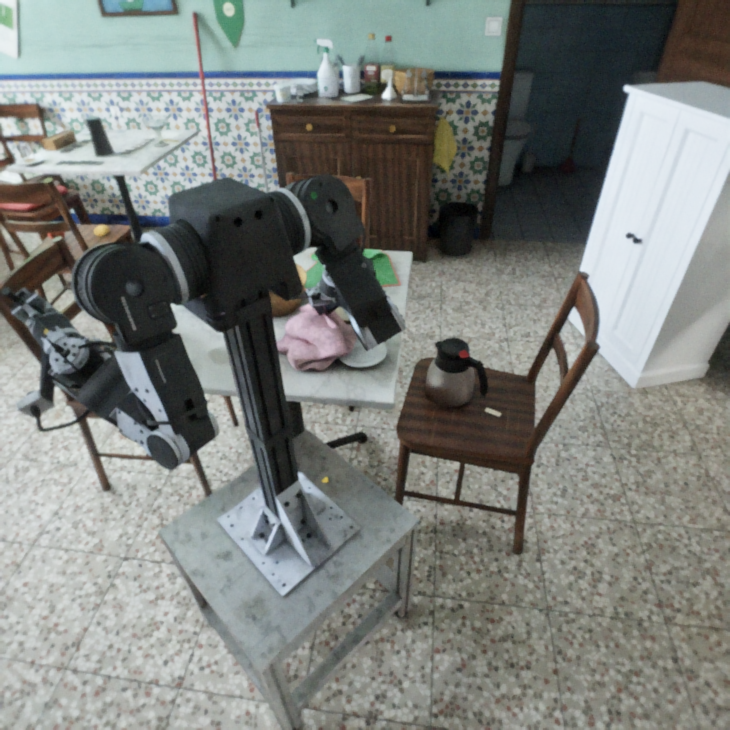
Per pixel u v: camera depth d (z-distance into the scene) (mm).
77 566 1557
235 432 1993
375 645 1363
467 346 1380
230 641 1248
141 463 1878
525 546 1584
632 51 3792
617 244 2156
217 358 1179
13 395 2190
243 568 1050
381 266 1508
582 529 1626
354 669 1317
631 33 3721
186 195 637
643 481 1768
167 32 2775
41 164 2384
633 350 2135
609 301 2247
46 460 1896
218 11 2675
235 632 949
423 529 1639
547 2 3673
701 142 1663
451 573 1519
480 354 2352
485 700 1254
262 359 789
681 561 1531
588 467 1822
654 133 1859
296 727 1186
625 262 2105
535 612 1422
